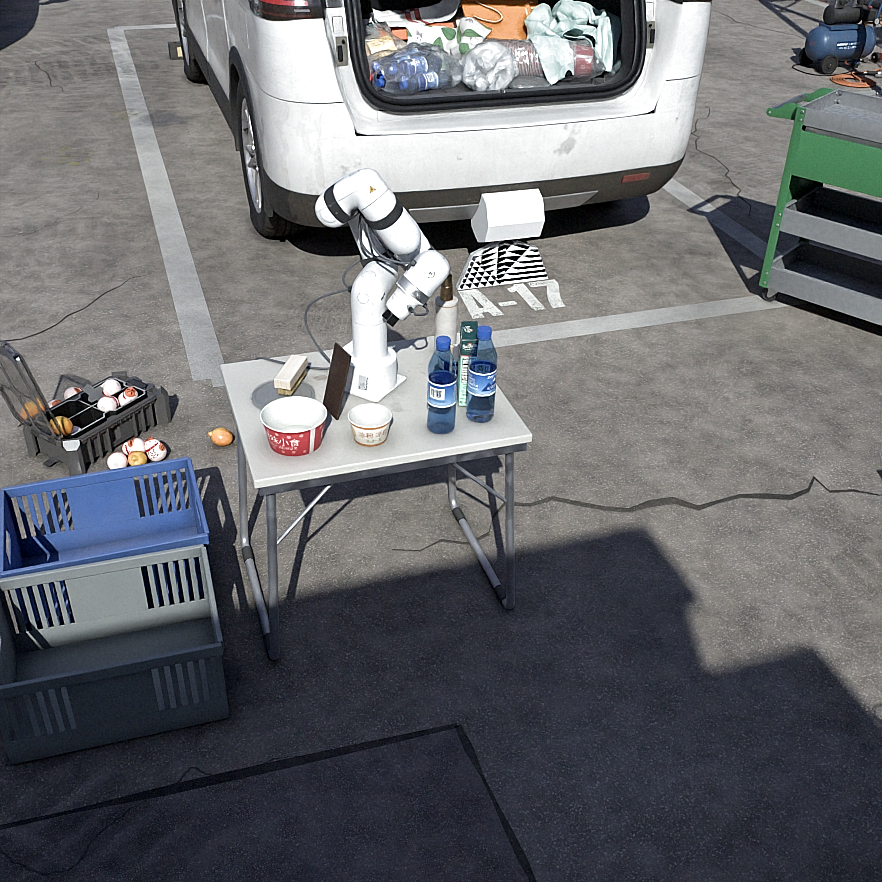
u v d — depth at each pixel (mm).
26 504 2901
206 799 2102
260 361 2494
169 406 3262
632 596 2644
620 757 2217
